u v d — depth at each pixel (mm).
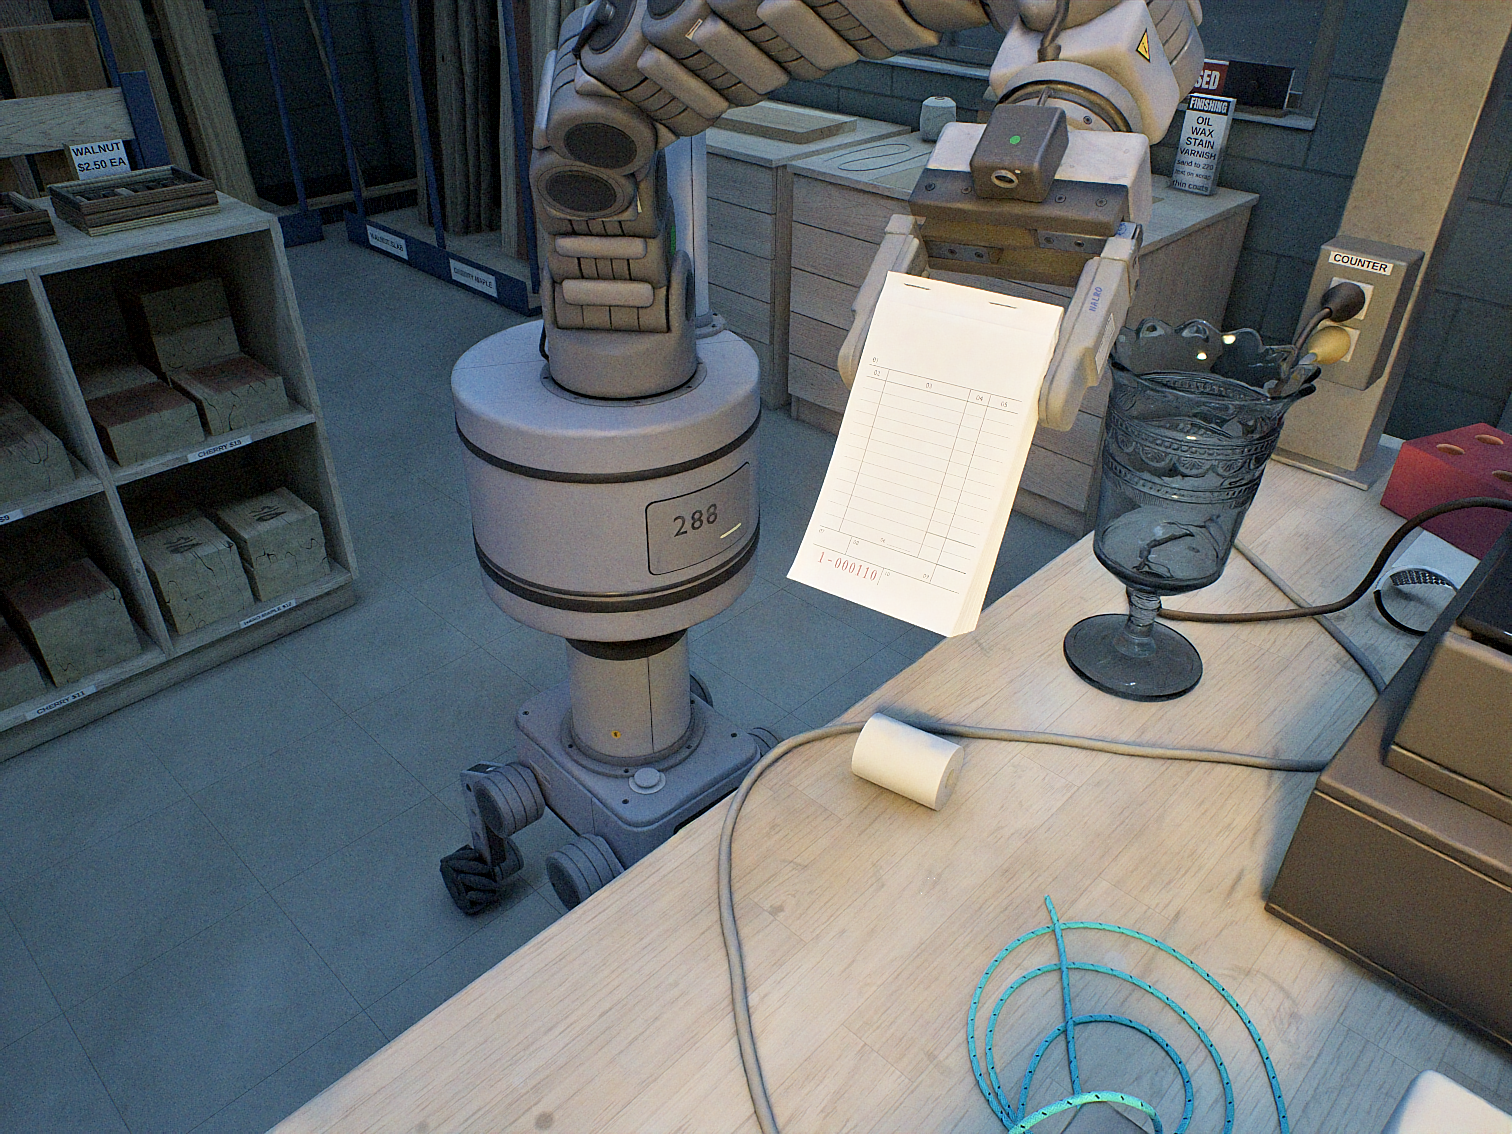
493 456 1119
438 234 4237
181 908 1727
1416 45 875
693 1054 535
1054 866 637
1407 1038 547
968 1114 511
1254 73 2541
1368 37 2341
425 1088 519
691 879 626
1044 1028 549
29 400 2066
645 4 797
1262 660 803
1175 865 639
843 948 588
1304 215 2568
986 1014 555
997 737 725
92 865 1797
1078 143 477
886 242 504
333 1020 1565
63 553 2127
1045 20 509
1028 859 642
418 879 1781
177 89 4397
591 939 591
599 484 1097
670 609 1202
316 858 1815
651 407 1113
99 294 2153
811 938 593
